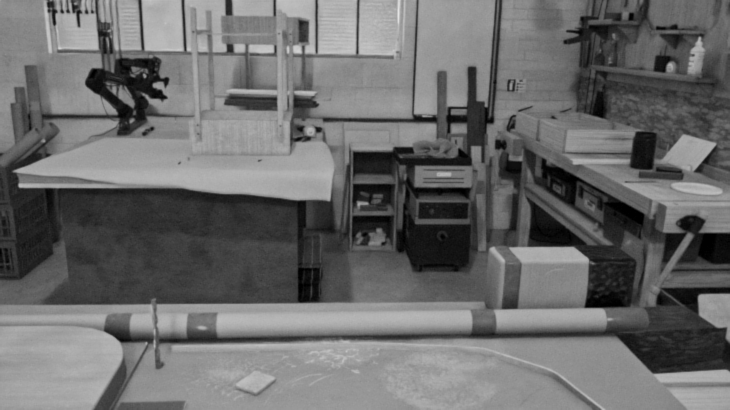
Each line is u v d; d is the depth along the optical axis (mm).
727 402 1806
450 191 4163
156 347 1101
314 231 4893
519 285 1306
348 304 1403
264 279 2995
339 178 4866
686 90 3345
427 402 1031
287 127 3072
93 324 1187
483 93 4757
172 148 3241
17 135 4227
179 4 4544
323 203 4910
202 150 3073
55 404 916
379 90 4709
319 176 2729
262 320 1214
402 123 4787
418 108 4754
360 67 4655
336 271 4069
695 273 2647
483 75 4722
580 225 3256
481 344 1232
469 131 4670
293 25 3864
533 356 1189
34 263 3996
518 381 1100
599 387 1086
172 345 1200
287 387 1065
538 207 5041
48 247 4241
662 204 2352
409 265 4206
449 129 4717
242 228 2922
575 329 1265
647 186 2634
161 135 3665
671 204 2345
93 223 2867
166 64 4554
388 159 4592
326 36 4674
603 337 1272
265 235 2938
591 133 3351
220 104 4656
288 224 2932
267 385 1062
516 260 1293
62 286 3726
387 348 1204
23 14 4398
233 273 2977
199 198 2870
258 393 1042
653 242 2571
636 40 3881
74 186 2699
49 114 4562
